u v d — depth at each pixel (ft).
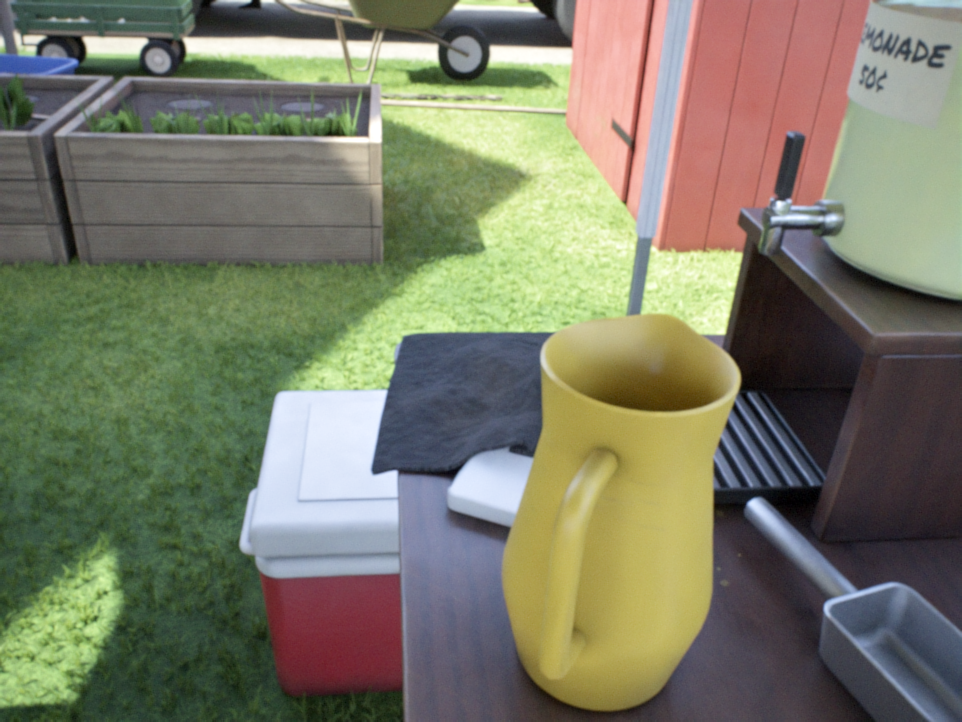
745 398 2.501
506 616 1.758
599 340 1.492
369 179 8.805
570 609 1.226
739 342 2.511
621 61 11.172
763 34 8.892
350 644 4.268
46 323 7.761
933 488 1.954
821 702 1.610
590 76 12.850
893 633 1.735
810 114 9.386
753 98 9.227
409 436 2.278
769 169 9.664
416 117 14.839
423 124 14.510
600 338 1.491
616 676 1.466
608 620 1.399
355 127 9.510
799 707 1.597
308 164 8.658
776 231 1.966
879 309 1.815
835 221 1.949
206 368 7.211
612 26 11.586
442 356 2.641
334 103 10.447
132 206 8.687
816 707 1.599
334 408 4.656
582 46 13.680
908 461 1.903
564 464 1.354
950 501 1.980
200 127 9.243
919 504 1.975
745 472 2.148
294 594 4.041
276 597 4.048
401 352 2.672
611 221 10.790
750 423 2.350
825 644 1.655
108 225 8.766
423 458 2.196
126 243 8.878
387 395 2.459
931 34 1.668
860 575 1.915
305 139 8.542
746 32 8.866
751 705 1.596
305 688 4.411
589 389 1.526
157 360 7.348
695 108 9.216
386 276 9.036
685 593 1.419
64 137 8.274
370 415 4.613
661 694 1.608
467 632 1.716
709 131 9.363
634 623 1.400
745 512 1.958
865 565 1.945
